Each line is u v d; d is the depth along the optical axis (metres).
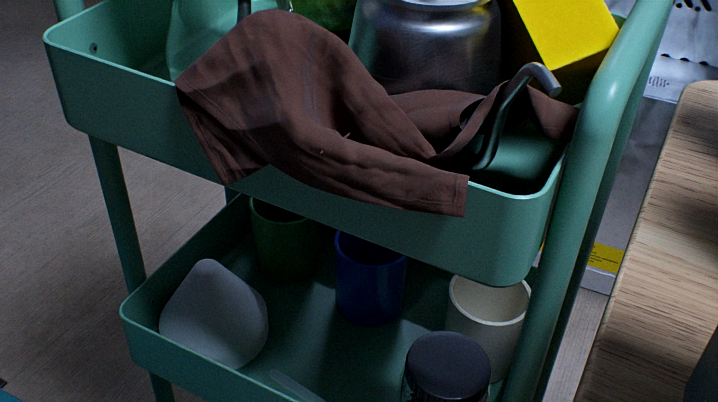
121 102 0.499
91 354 1.208
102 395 1.146
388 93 0.484
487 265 0.422
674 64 1.230
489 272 0.424
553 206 0.446
